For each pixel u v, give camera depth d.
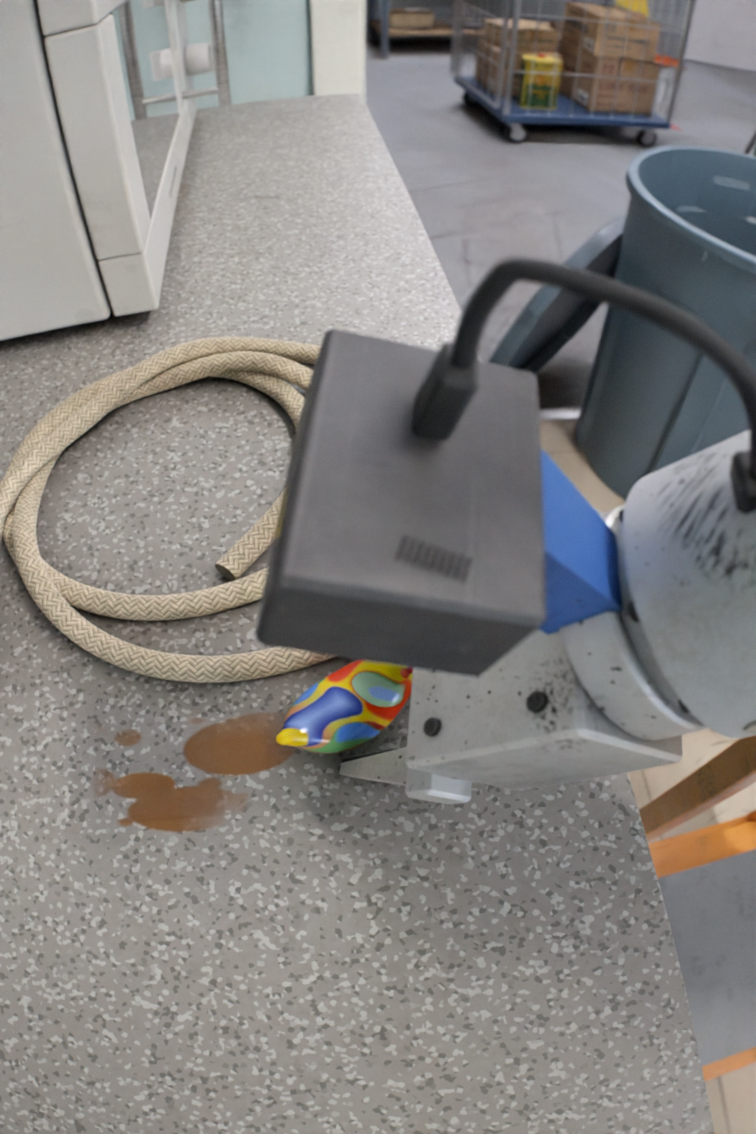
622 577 0.172
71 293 0.395
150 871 0.252
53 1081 0.196
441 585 0.125
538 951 0.239
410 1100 0.203
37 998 0.217
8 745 0.278
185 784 0.274
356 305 0.446
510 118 2.477
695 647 0.150
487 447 0.143
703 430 1.226
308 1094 0.203
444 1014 0.224
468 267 2.008
